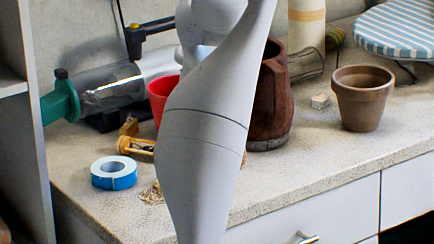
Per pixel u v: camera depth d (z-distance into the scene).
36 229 1.900
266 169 1.919
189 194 1.123
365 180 1.955
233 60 1.165
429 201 2.073
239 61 1.166
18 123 1.832
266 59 2.003
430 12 2.256
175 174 1.133
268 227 1.862
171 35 2.327
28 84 1.746
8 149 1.909
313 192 1.884
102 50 2.246
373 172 1.952
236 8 1.387
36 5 2.128
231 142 1.150
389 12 2.265
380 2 2.629
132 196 1.852
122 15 2.244
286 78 1.952
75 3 2.174
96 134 2.067
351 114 2.008
